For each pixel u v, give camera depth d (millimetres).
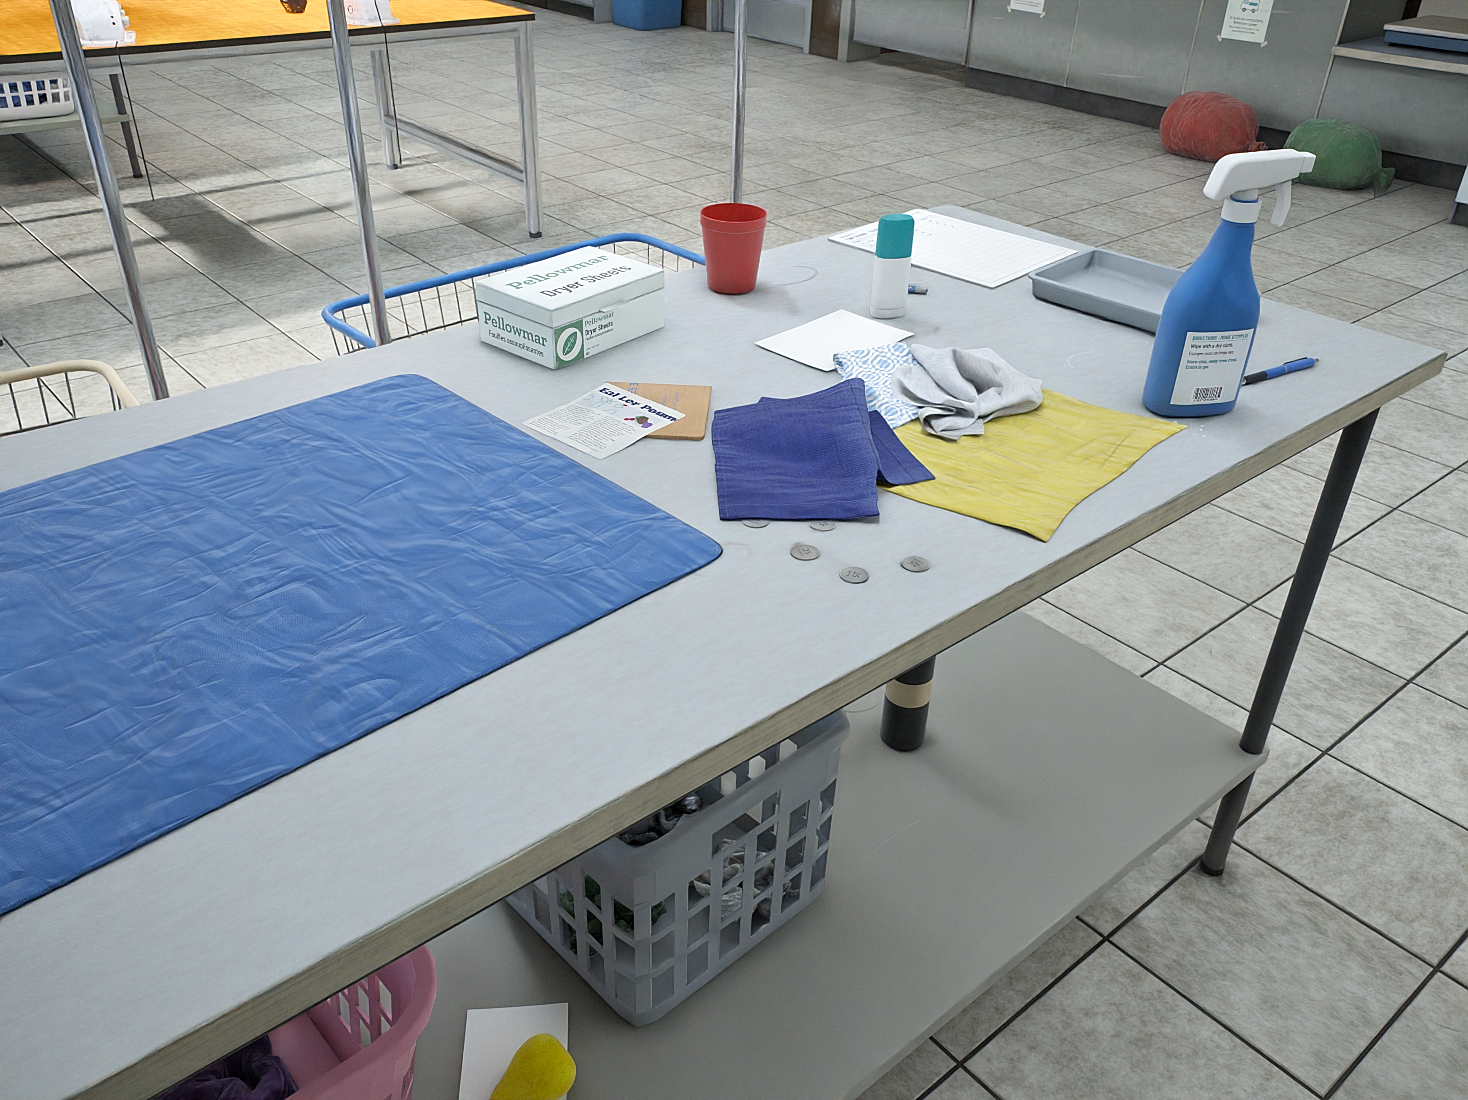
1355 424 1468
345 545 995
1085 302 1495
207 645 876
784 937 1438
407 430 1176
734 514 1055
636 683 856
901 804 1633
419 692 838
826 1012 1351
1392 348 1428
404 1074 1070
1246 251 1171
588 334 1338
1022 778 1683
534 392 1268
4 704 815
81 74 1405
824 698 864
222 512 1035
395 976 1121
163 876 696
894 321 1468
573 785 767
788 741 1736
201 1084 1210
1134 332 1455
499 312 1340
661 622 920
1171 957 1734
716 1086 1271
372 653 872
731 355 1366
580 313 1317
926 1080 1557
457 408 1223
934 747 1733
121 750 780
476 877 702
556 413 1225
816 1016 1347
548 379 1297
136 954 650
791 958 1412
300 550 987
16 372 1756
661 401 1248
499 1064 1285
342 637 888
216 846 717
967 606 950
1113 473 1142
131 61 3385
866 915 1469
